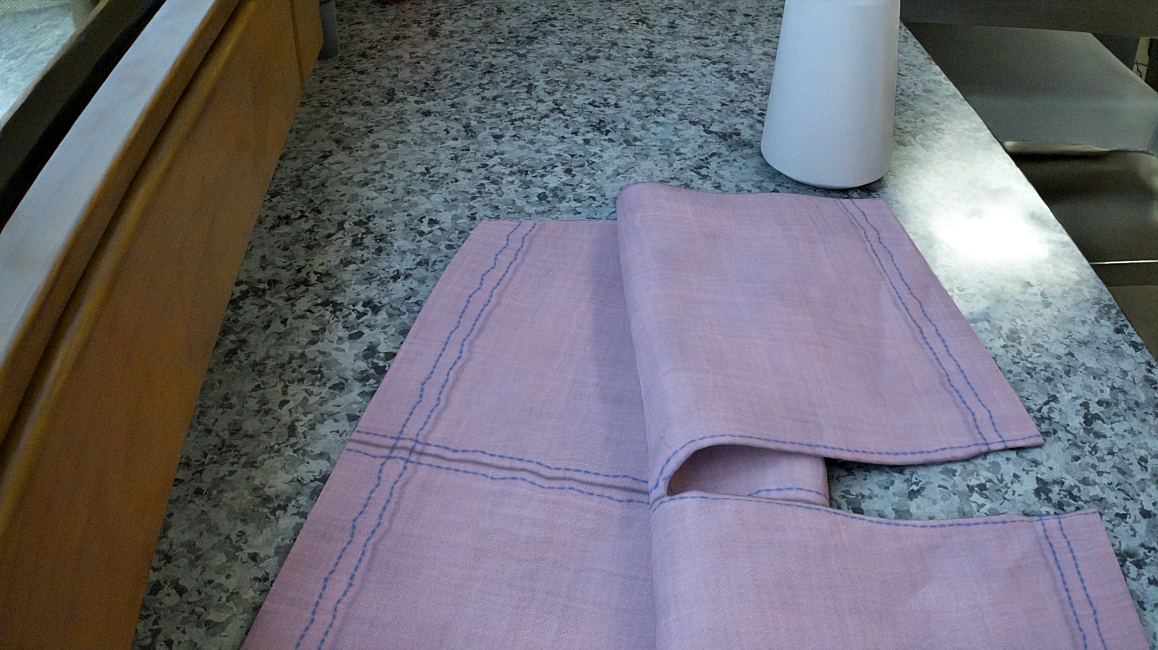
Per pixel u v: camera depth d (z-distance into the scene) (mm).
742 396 303
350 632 255
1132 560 271
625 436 313
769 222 391
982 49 1256
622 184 436
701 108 493
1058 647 247
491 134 471
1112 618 252
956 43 1260
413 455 307
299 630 254
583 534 283
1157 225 1111
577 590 267
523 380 333
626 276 356
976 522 284
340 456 306
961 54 1247
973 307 369
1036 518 285
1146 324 1819
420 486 297
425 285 379
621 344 348
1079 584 263
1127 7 872
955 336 352
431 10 598
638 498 293
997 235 408
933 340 350
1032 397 330
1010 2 867
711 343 321
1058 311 367
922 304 366
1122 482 297
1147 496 291
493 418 319
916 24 1302
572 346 347
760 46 555
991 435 312
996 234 409
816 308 349
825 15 389
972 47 1257
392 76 523
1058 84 1187
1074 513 285
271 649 249
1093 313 366
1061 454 308
